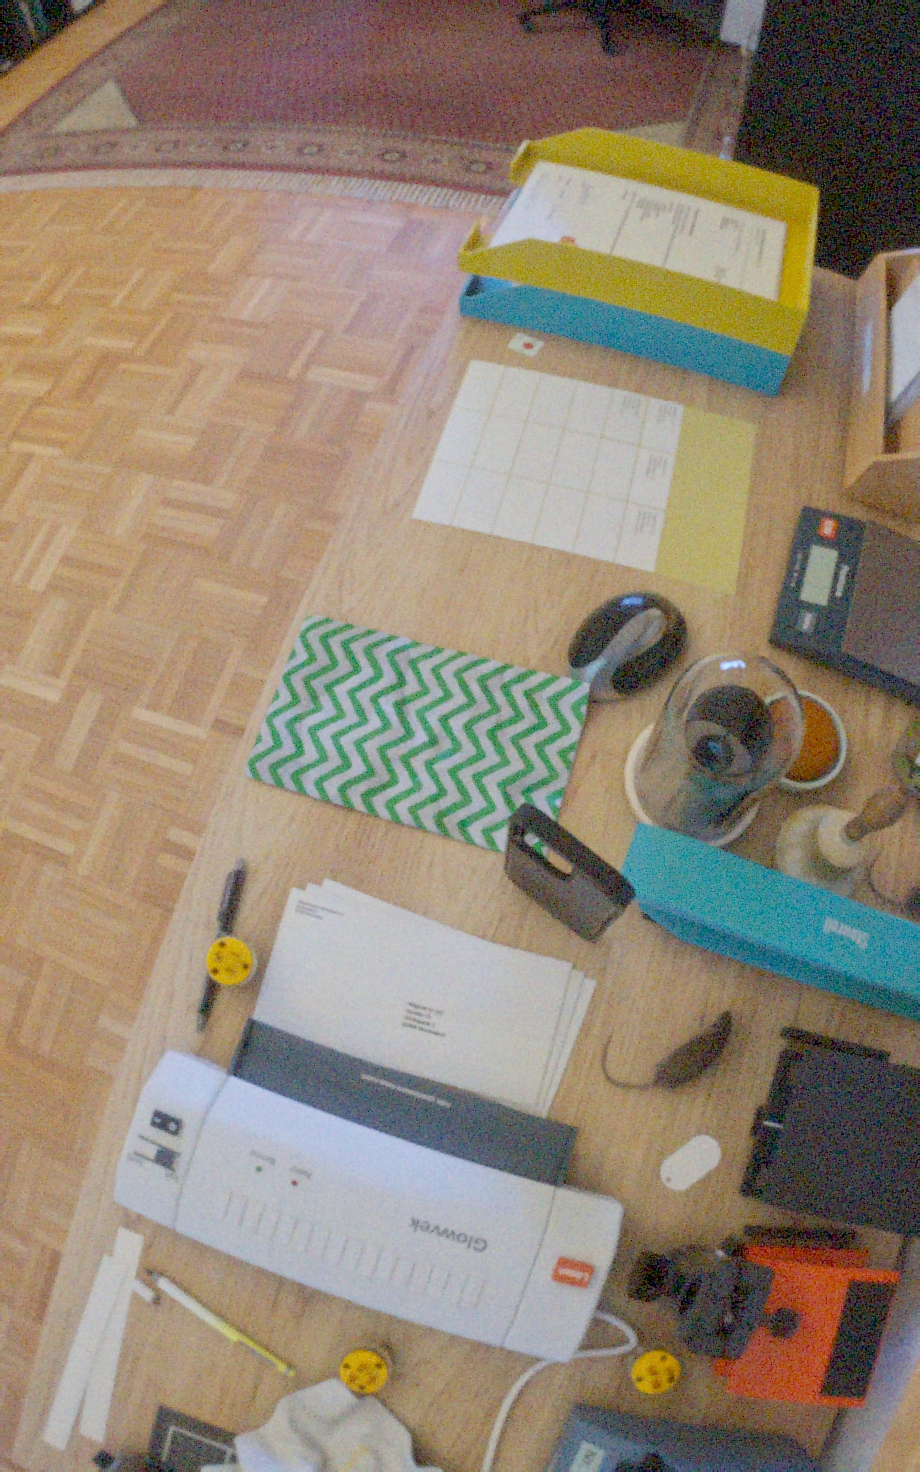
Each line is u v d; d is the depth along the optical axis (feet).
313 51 7.719
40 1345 1.791
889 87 2.948
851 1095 1.722
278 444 5.618
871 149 3.349
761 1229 1.839
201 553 5.347
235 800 2.282
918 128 3.096
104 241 6.539
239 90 7.419
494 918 2.178
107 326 6.116
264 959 2.149
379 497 2.580
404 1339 1.835
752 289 2.579
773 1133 1.945
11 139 7.465
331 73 7.466
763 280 2.598
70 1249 1.891
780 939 1.928
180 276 6.282
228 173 6.763
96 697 5.040
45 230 6.691
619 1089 2.037
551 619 2.439
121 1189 1.775
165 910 4.627
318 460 5.564
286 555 5.325
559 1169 1.879
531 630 2.428
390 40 7.763
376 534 2.537
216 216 6.562
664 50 7.698
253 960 2.041
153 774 4.878
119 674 5.086
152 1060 2.063
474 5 8.162
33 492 5.571
